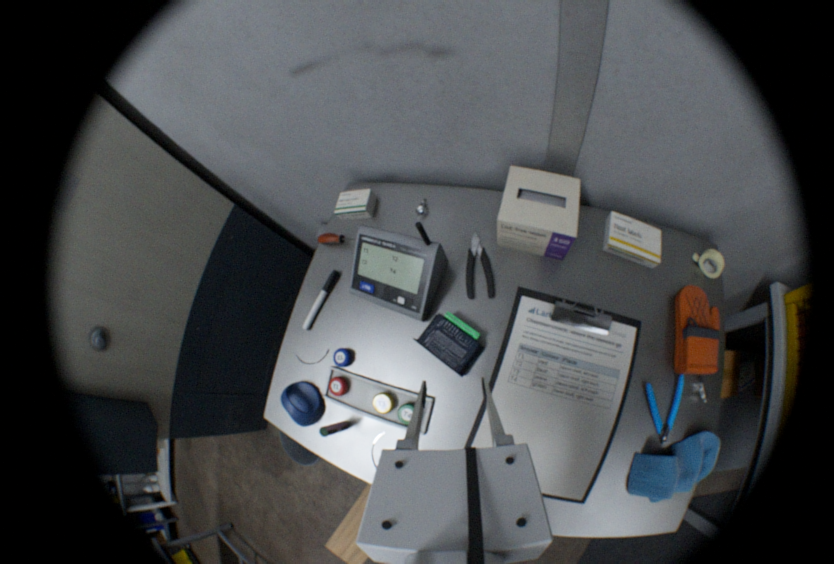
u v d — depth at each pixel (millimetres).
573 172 375
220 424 849
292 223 1049
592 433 291
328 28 215
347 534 406
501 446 154
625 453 263
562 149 335
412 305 398
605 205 415
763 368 459
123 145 318
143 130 416
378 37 230
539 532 84
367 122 400
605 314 337
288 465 1146
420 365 398
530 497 109
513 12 162
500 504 109
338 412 402
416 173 521
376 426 379
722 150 167
